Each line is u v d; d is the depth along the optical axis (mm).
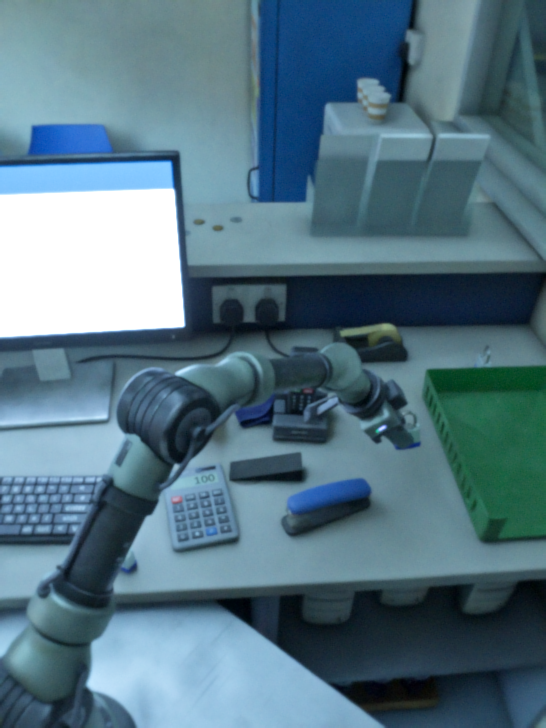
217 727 753
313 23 2040
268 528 920
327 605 1182
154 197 959
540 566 876
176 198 966
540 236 1204
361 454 1043
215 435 1071
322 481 994
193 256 1165
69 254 993
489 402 1149
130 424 549
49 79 2640
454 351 1278
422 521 936
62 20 2497
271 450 1046
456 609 1267
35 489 943
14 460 1013
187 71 2665
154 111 2764
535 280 1293
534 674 1328
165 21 2531
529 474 1009
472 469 1016
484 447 1056
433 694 1478
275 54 2094
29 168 910
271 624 956
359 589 869
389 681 1424
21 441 1048
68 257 995
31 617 535
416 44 2005
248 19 2549
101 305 1051
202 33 2571
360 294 1284
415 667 1170
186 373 578
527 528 924
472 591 1203
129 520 546
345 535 913
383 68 2149
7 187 921
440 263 1179
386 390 878
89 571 540
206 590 841
